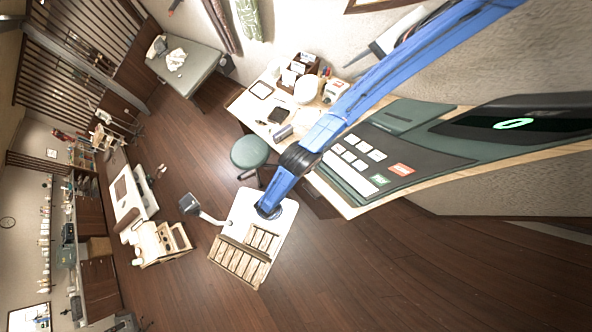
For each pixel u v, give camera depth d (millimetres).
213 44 1506
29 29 1506
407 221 838
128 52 2467
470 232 734
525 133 365
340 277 1022
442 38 301
